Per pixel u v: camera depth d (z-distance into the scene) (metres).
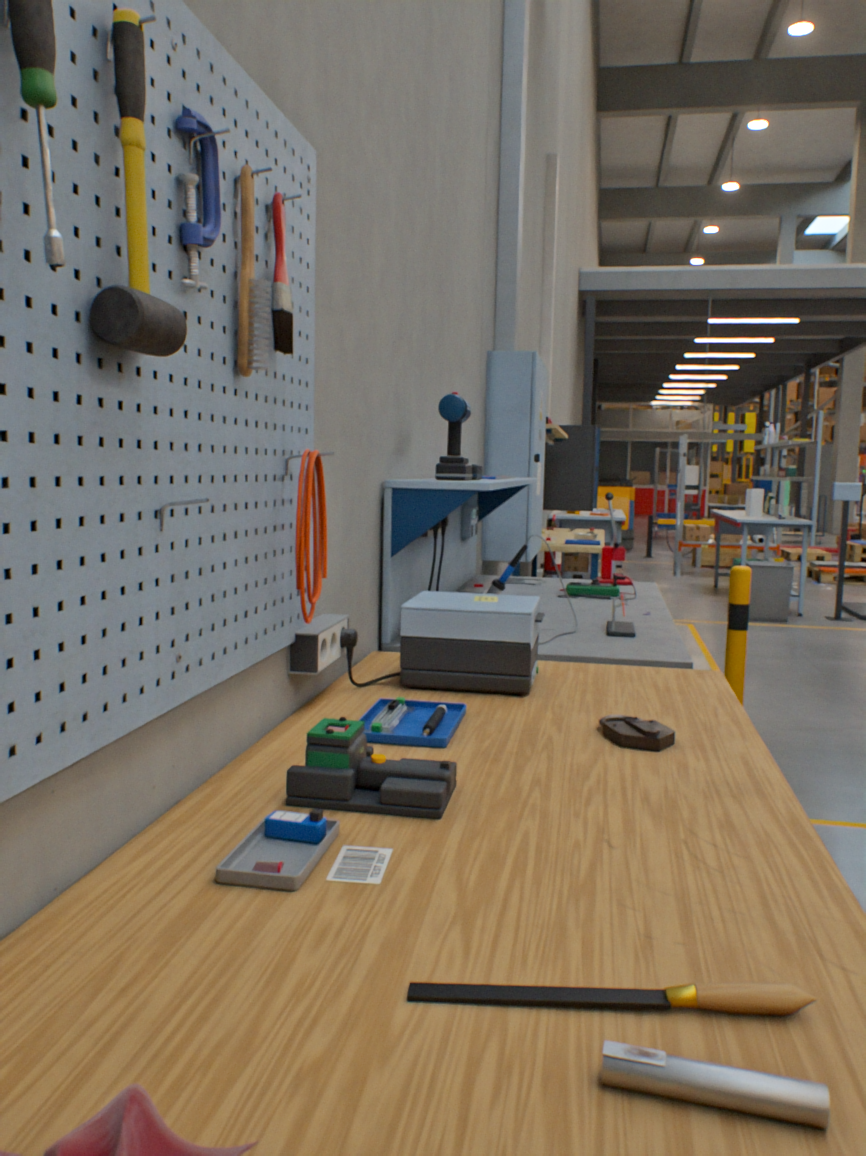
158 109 1.002
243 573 1.296
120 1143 0.511
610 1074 0.614
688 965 0.778
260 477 1.345
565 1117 0.592
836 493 8.544
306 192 1.494
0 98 0.745
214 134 1.071
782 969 0.775
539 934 0.824
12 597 0.787
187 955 0.776
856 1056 0.661
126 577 0.975
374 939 0.809
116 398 0.941
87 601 0.903
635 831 1.066
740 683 4.176
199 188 1.111
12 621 0.789
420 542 2.485
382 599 2.150
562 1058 0.651
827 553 14.417
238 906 0.864
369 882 0.918
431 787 1.098
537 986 0.729
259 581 1.358
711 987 0.709
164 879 0.916
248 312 1.219
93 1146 0.535
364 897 0.888
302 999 0.716
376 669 1.888
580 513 9.154
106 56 0.896
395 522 2.129
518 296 4.212
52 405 0.832
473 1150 0.561
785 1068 0.646
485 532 3.986
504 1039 0.671
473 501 3.476
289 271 1.430
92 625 0.914
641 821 1.097
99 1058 0.639
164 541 1.057
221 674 1.234
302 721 1.492
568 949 0.800
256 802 1.130
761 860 0.994
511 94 4.025
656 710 1.613
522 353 3.882
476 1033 0.678
